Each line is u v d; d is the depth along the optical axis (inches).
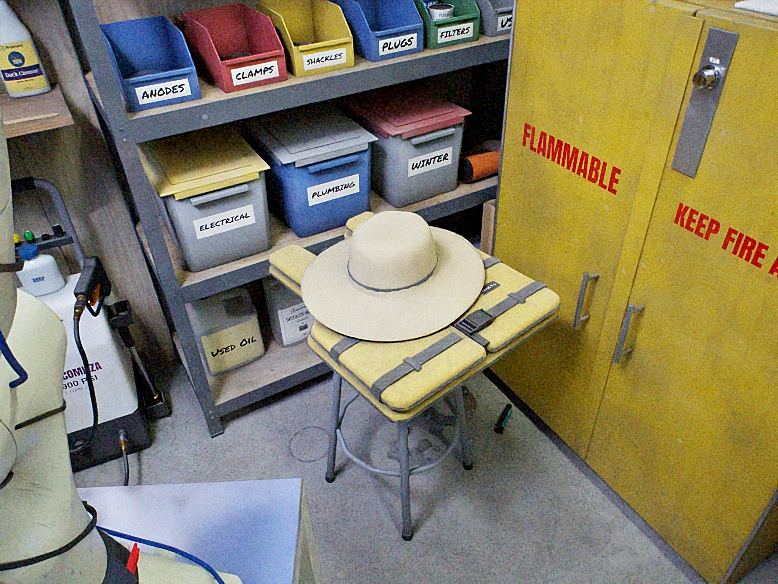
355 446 70.21
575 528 61.23
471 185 73.84
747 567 54.23
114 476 68.02
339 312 46.59
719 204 40.64
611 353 54.76
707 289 43.71
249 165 58.44
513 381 71.76
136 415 67.94
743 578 56.70
